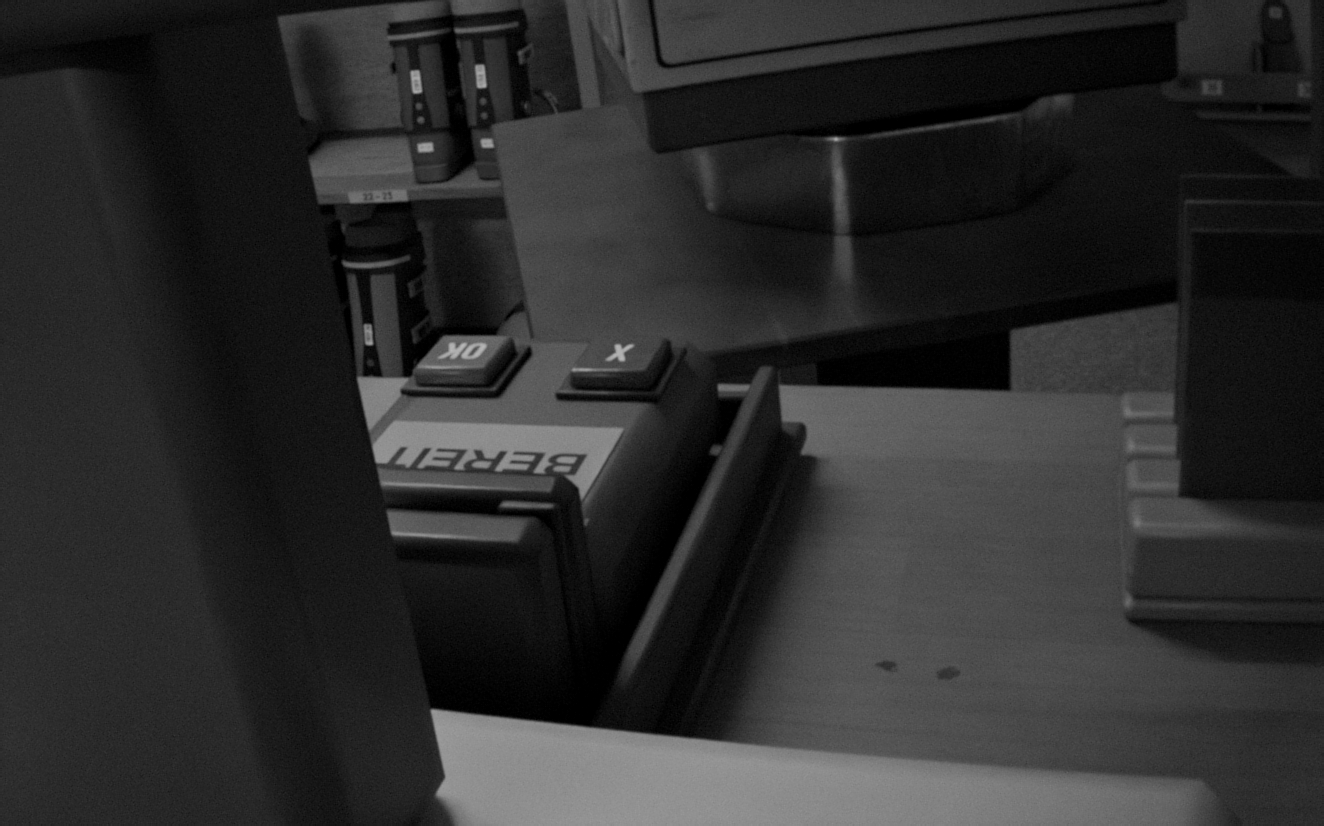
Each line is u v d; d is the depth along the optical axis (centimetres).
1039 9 56.3
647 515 34.1
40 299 17.3
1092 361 236.7
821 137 60.8
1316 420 29.4
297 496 18.9
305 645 19.2
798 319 55.6
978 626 33.2
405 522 29.2
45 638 20.4
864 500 39.1
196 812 20.9
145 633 19.4
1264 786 26.2
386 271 238.0
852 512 38.7
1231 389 29.9
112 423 17.8
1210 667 29.8
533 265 65.8
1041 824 20.2
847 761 22.5
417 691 22.3
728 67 58.4
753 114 59.7
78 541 19.1
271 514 18.3
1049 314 53.5
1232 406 30.1
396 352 242.2
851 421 43.1
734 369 54.8
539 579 27.9
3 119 16.2
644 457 34.9
